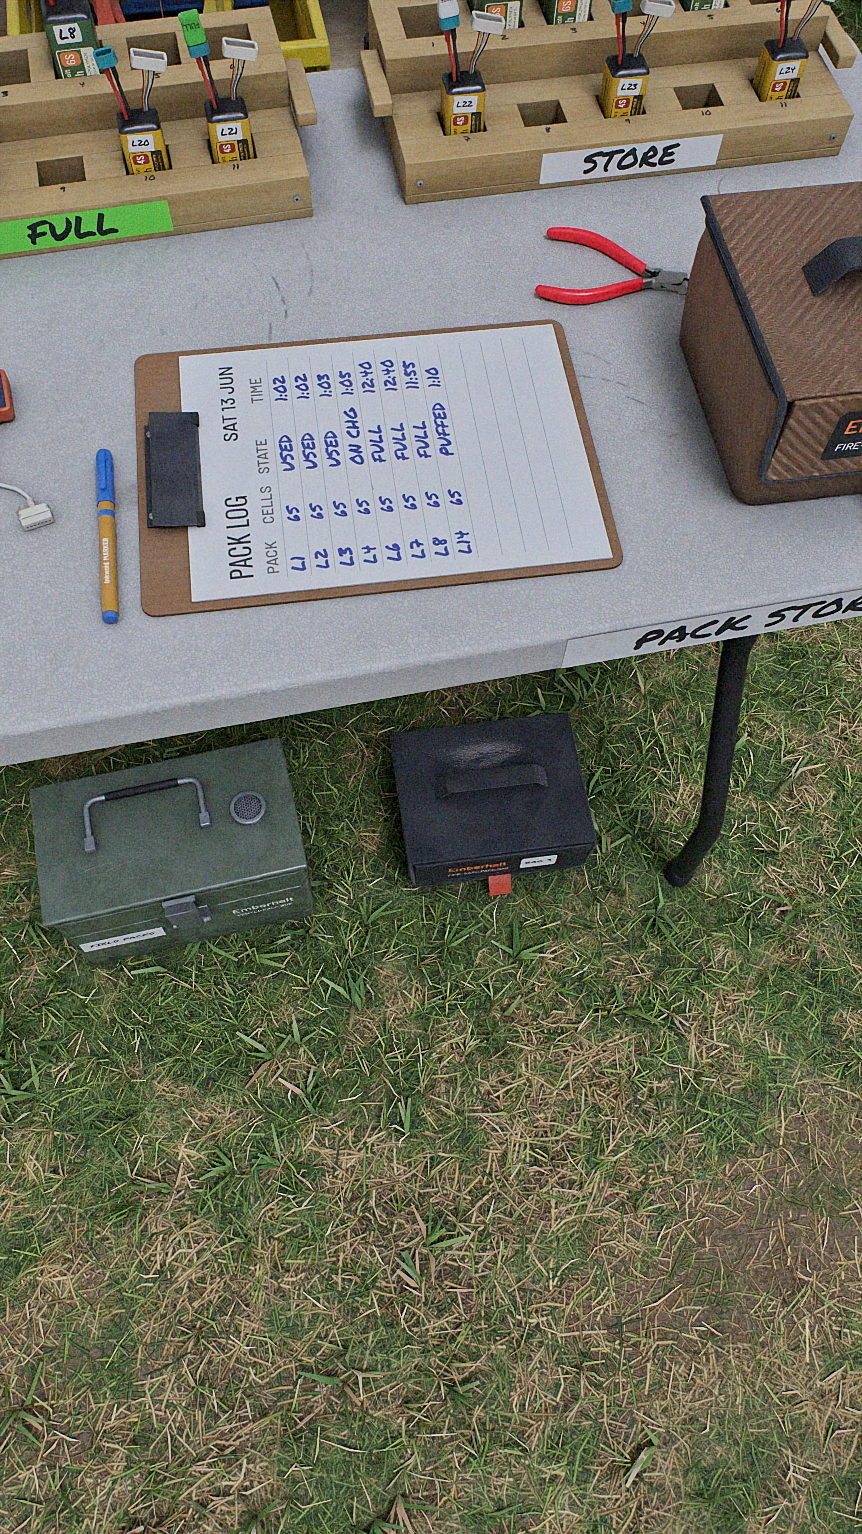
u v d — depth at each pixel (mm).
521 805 1321
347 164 882
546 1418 1138
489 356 787
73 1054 1291
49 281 817
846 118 869
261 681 670
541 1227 1218
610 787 1457
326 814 1432
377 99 837
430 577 703
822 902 1392
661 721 1503
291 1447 1122
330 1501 1103
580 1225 1220
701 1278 1199
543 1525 1097
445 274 829
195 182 815
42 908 1173
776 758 1481
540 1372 1156
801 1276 1202
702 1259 1207
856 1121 1275
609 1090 1285
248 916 1306
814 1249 1214
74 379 775
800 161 895
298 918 1369
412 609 695
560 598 701
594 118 857
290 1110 1268
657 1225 1222
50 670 670
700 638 729
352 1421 1133
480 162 841
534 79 878
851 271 678
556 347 792
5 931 1354
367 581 699
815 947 1366
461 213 859
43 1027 1304
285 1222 1215
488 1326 1174
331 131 899
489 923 1371
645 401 777
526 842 1300
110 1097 1270
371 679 686
